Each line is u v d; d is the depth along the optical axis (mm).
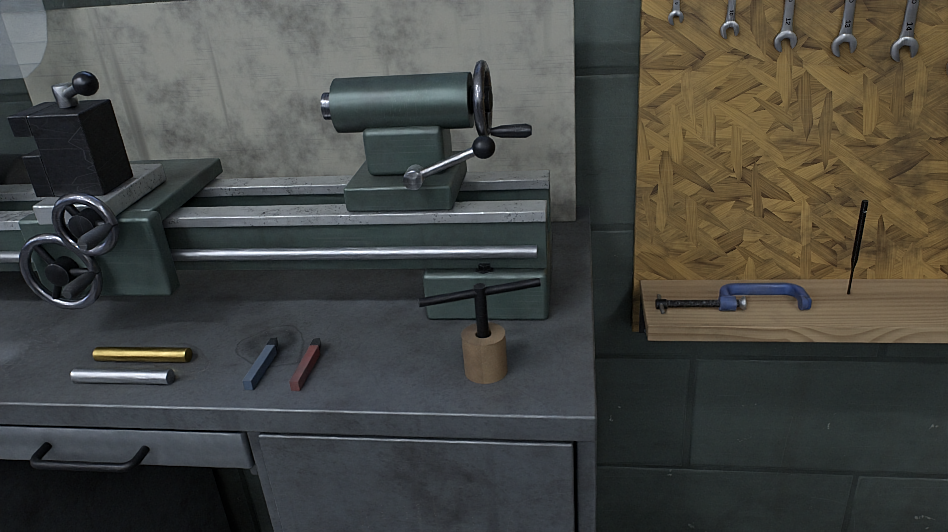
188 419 732
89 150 760
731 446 1324
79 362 816
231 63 1013
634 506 1421
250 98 1033
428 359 768
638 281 1175
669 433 1329
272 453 741
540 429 678
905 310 1034
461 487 728
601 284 1208
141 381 760
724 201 1094
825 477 1327
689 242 1132
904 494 1322
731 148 1056
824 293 1092
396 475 732
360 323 845
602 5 1008
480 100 746
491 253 775
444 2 937
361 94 776
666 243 1138
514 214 773
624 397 1305
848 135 1026
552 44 943
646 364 1267
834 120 1019
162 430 789
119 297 951
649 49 1009
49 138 759
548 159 1015
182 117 1060
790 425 1286
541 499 721
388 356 779
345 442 721
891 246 1092
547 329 802
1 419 768
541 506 725
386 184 791
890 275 1113
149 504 1233
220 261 855
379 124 788
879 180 1049
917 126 1008
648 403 1304
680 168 1080
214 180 940
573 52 945
